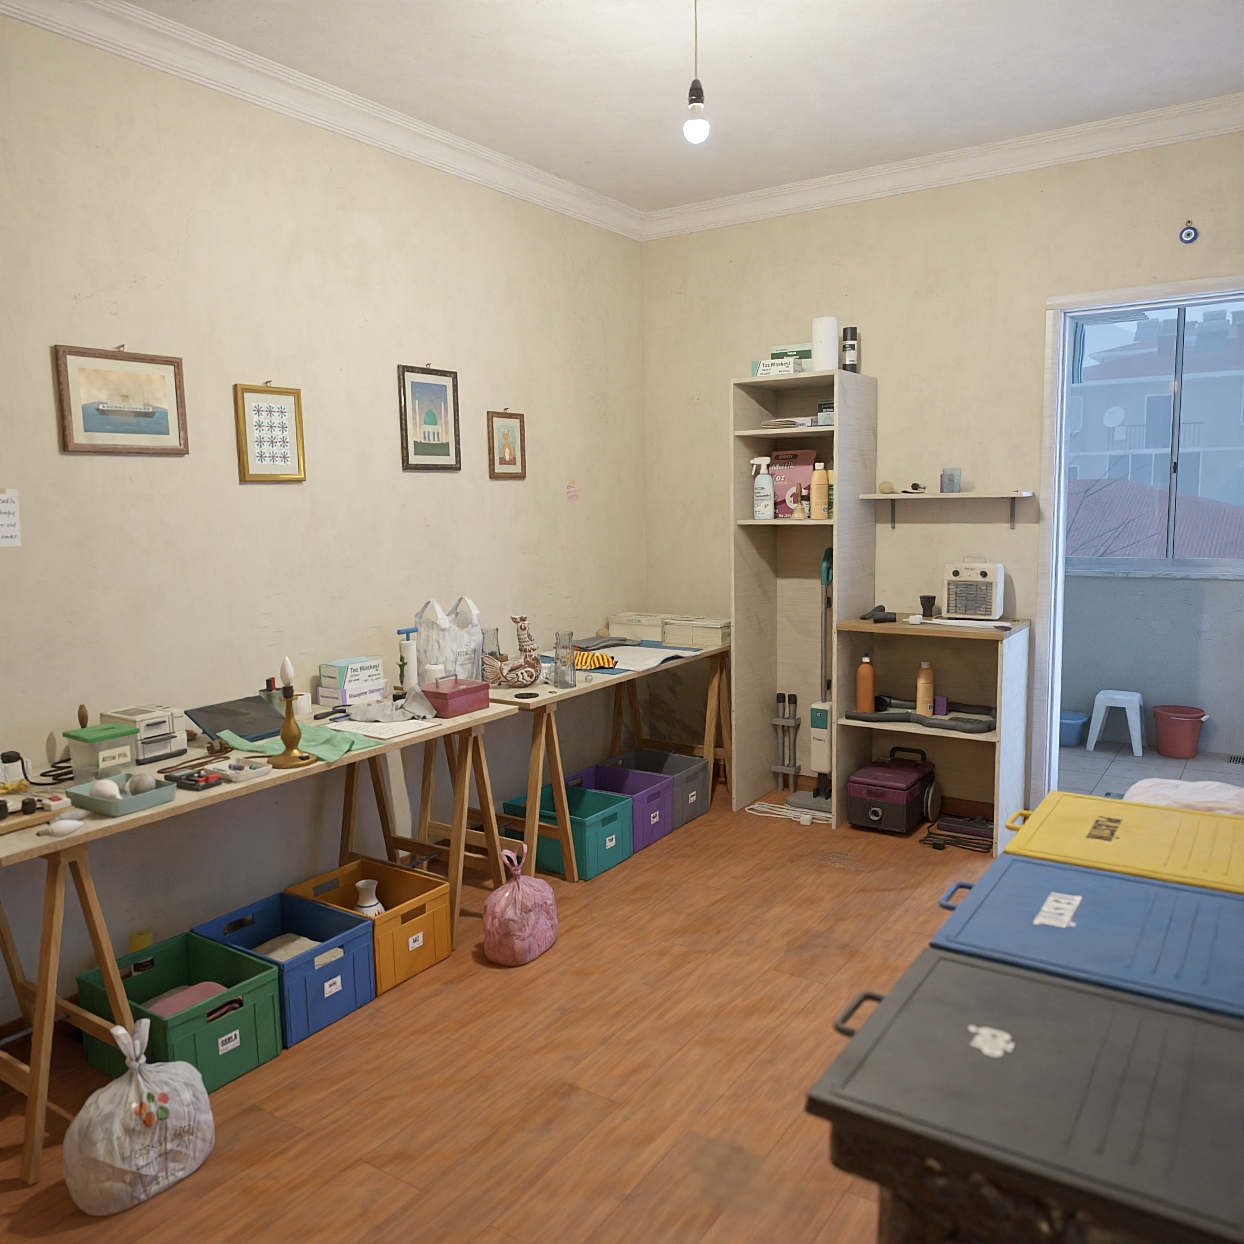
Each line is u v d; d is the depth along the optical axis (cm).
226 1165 223.0
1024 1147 102.6
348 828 354.6
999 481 423.4
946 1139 104.2
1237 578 526.8
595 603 489.9
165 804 236.7
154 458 298.0
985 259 416.1
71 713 281.7
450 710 321.0
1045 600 417.6
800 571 476.8
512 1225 202.9
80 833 217.2
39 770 269.3
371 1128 235.0
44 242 269.0
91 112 277.4
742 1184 213.5
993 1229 102.6
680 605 517.8
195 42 293.1
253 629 329.5
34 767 272.4
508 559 434.1
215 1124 237.8
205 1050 247.9
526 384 437.8
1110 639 566.1
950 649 441.5
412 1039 273.2
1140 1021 126.1
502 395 425.1
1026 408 414.1
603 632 482.5
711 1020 279.8
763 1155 222.6
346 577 360.6
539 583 452.8
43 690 275.0
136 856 300.0
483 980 305.6
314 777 353.5
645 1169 218.8
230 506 320.0
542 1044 269.4
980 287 418.5
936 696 433.9
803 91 344.2
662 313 503.6
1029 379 412.2
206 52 297.8
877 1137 108.2
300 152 334.7
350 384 357.4
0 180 259.2
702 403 497.1
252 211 320.8
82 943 287.8
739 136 386.8
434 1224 203.6
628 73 326.4
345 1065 261.4
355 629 365.4
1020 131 387.8
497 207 416.3
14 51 260.3
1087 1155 101.2
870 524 449.3
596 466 484.4
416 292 381.3
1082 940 148.7
